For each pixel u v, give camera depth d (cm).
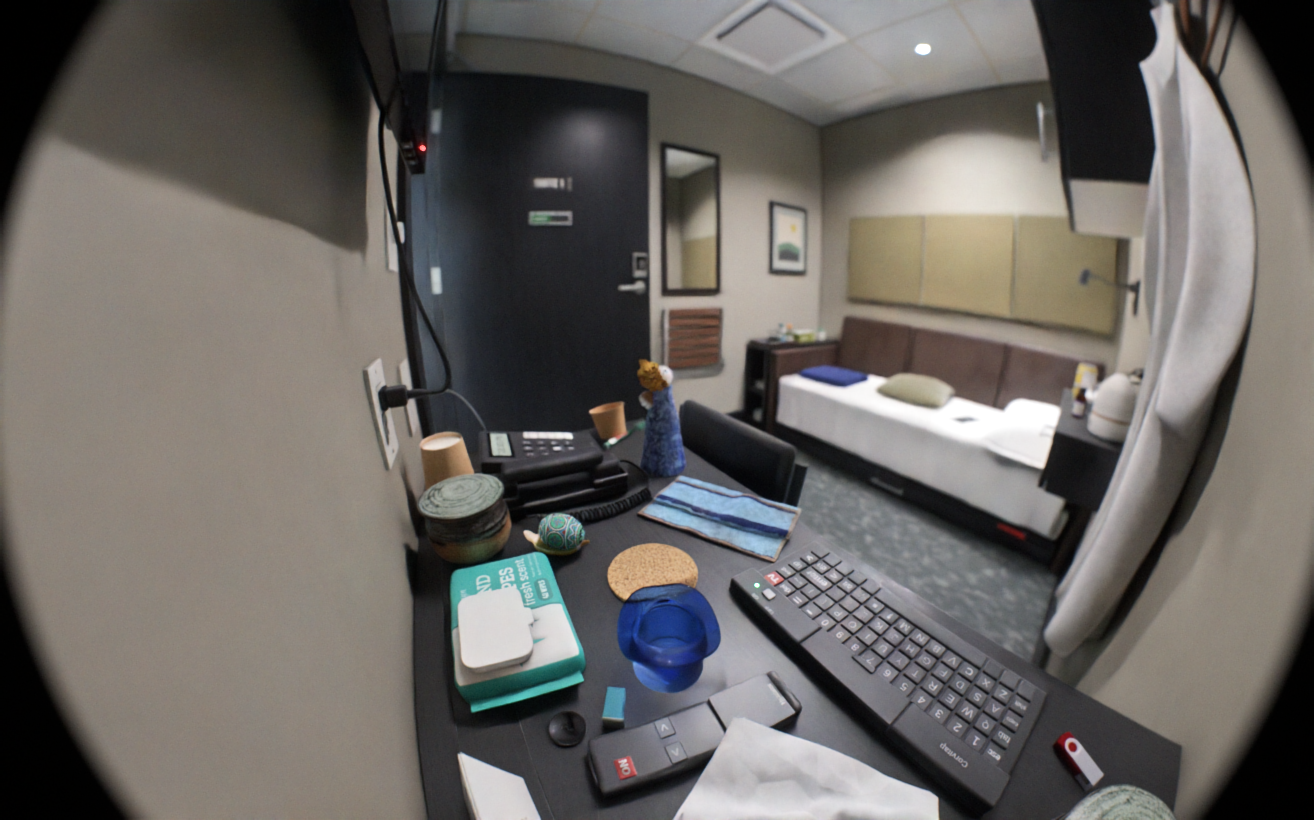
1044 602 87.1
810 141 251.2
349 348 27.6
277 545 11.5
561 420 189.5
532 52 143.9
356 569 20.2
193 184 6.2
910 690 20.5
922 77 148.9
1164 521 24.4
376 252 38.7
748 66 176.3
